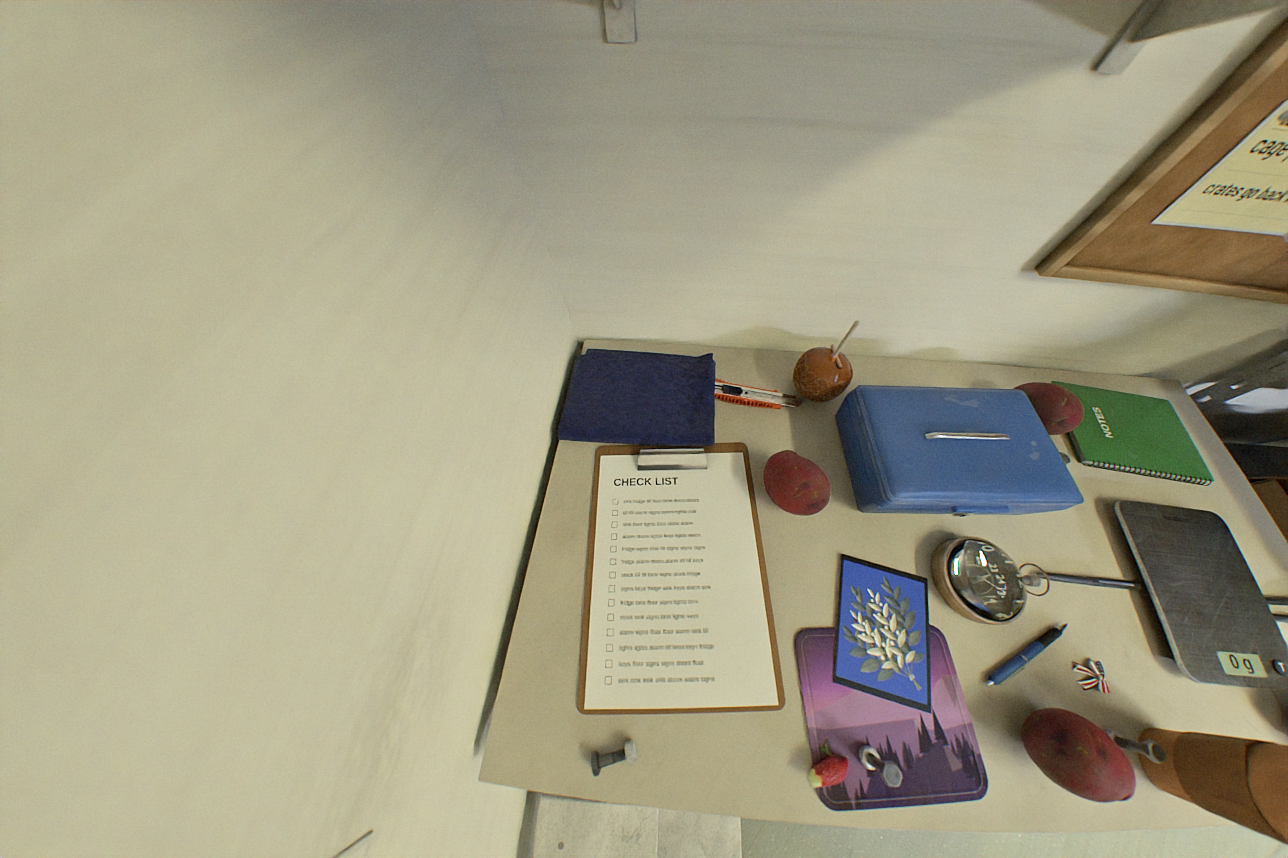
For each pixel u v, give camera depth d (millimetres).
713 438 474
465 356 297
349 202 180
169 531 118
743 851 763
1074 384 516
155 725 113
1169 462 446
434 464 267
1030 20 228
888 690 342
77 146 89
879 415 415
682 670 356
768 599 388
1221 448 466
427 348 250
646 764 321
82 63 87
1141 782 293
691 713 338
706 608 384
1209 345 472
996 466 379
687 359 547
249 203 136
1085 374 539
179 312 118
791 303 499
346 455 191
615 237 431
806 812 300
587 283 501
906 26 242
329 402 179
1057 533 416
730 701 341
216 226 126
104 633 101
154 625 114
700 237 420
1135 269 376
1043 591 384
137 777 107
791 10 243
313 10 149
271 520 154
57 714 90
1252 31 205
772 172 347
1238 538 401
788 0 239
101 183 95
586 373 538
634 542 422
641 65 281
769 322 537
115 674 104
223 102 122
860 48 257
